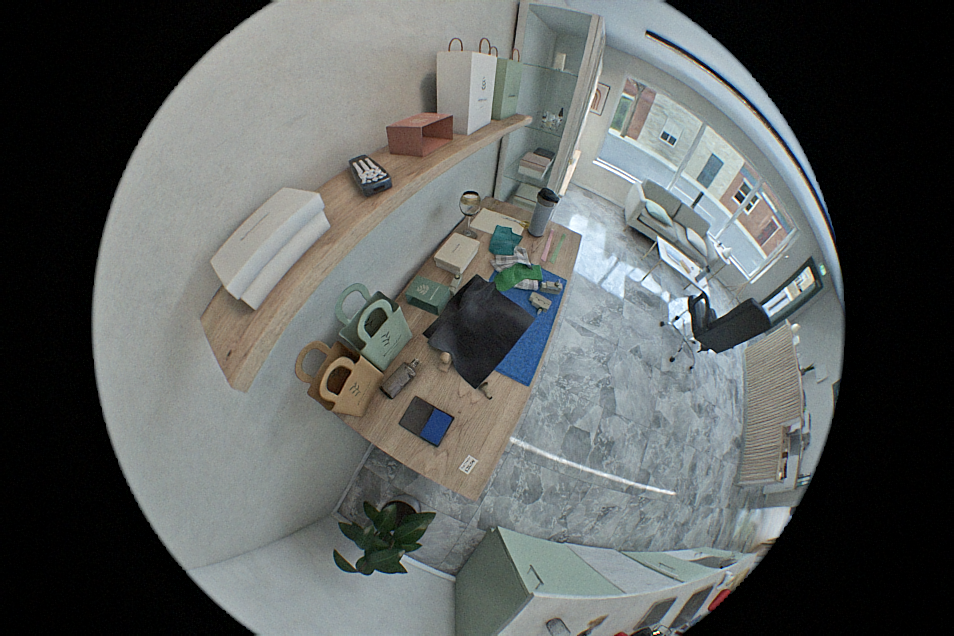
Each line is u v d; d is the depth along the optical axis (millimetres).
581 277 2091
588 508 1160
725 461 1125
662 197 2142
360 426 636
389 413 664
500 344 782
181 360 167
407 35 207
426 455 613
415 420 658
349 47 155
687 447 1300
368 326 670
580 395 1570
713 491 989
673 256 1824
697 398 1522
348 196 315
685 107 1017
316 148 279
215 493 213
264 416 411
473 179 971
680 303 2070
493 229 1055
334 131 287
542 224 959
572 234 1087
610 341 1787
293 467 572
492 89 429
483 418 674
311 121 230
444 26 233
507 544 806
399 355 754
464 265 887
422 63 309
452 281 844
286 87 138
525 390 719
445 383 720
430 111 467
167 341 134
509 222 1088
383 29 159
